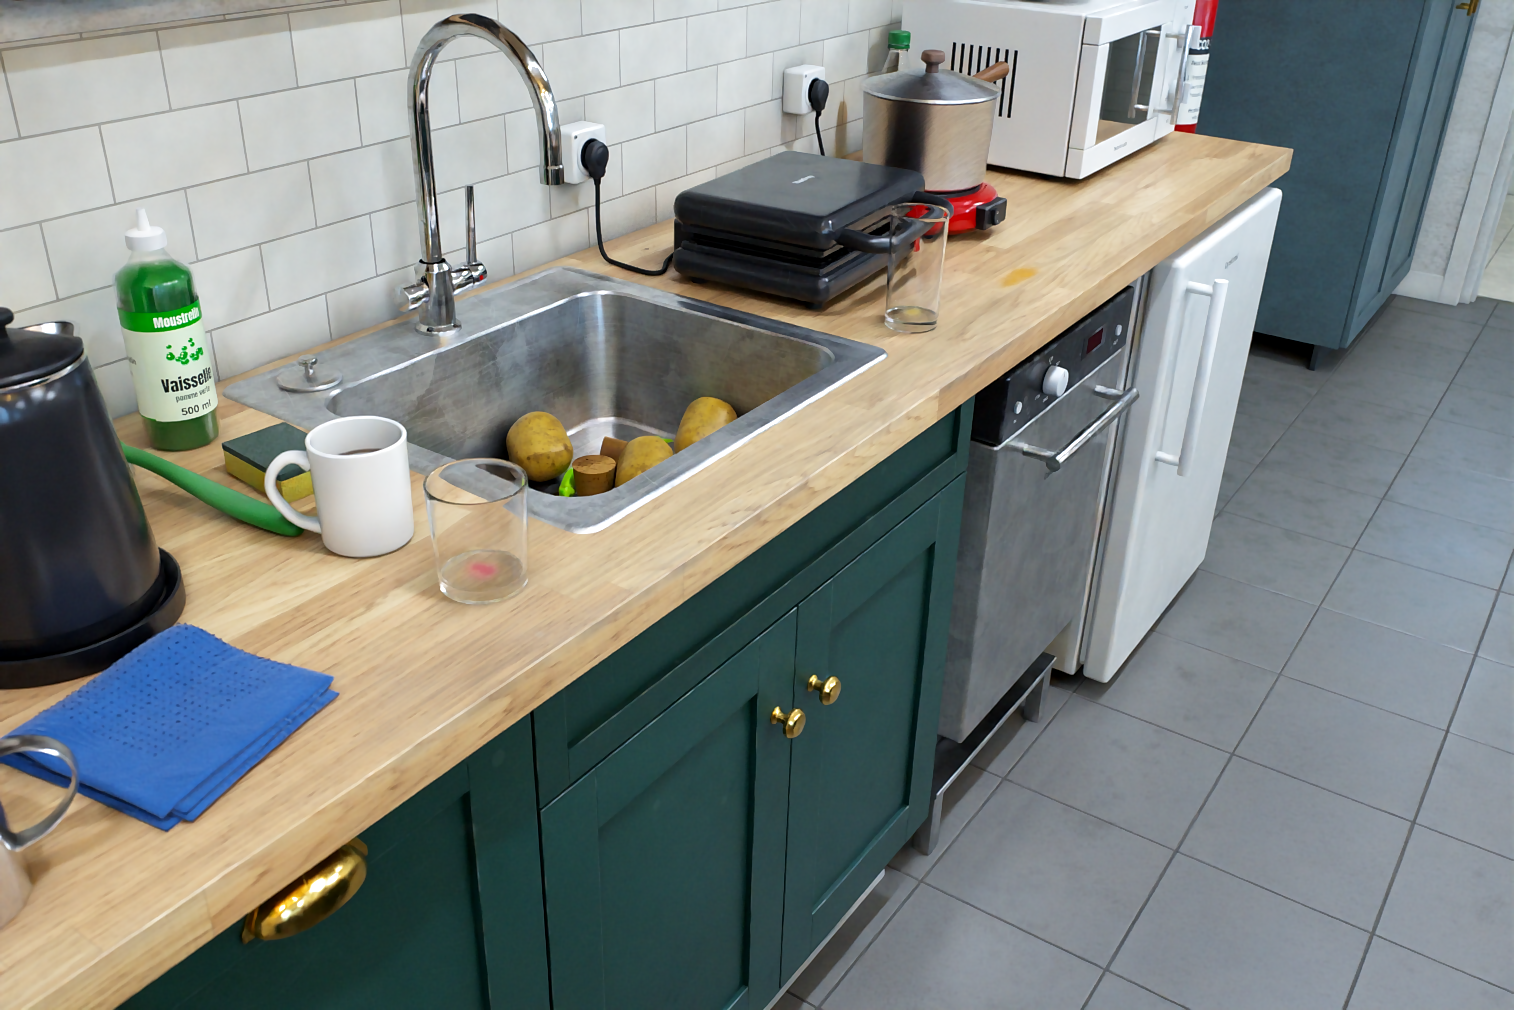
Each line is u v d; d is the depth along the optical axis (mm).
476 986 1124
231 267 1394
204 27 1292
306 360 1401
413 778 903
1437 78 3842
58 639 940
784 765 1492
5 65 1150
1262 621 2738
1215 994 1880
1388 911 2029
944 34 2235
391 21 1473
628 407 1745
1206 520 2764
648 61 1852
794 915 1644
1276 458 3419
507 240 1723
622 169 1872
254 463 1190
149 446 1276
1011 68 2191
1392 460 3426
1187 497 2558
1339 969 1926
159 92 1273
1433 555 2997
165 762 854
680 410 1697
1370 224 3710
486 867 1072
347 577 1077
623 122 1845
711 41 1956
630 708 1185
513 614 1036
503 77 1635
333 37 1416
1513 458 3454
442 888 1045
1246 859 2121
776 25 2081
